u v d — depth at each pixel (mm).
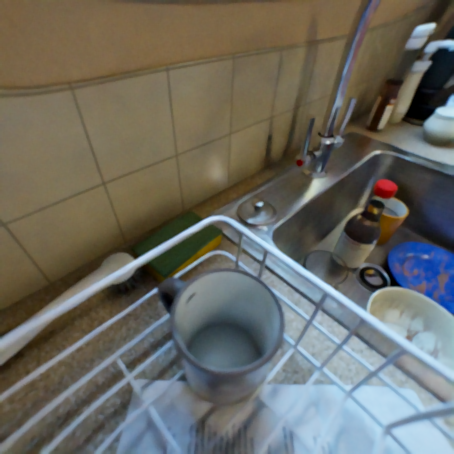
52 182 270
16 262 287
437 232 627
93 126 270
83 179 293
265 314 217
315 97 550
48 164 259
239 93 391
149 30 266
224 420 235
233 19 326
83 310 310
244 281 215
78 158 277
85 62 242
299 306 323
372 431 235
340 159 588
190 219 388
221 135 411
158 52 284
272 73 418
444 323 441
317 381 262
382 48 651
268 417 238
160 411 239
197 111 354
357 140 663
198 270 357
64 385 252
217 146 418
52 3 215
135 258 356
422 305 463
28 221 273
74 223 314
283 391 254
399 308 486
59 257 323
